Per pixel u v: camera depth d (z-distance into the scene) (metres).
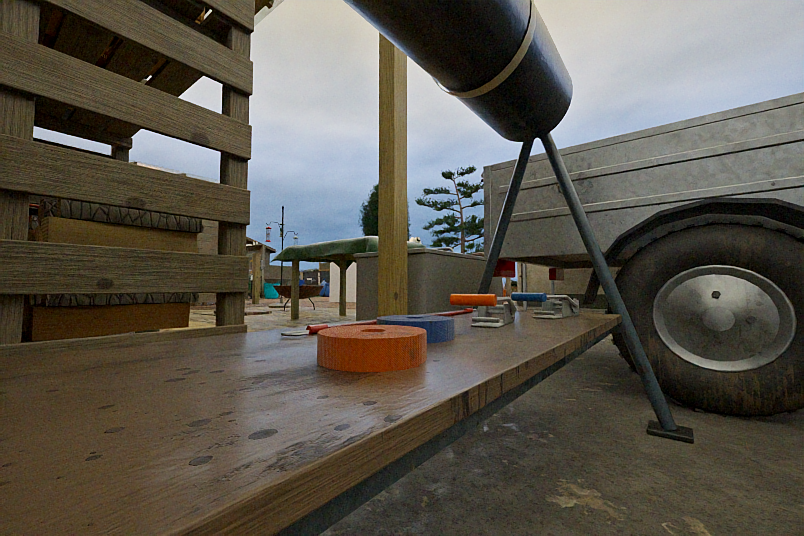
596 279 1.094
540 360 0.335
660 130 1.095
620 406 0.946
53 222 0.684
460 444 0.716
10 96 0.585
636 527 0.470
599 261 0.856
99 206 0.743
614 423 0.828
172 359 0.310
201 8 0.829
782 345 0.810
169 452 0.135
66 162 0.623
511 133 0.872
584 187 1.221
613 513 0.499
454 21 0.510
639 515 0.495
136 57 1.003
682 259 0.917
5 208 0.576
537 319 0.695
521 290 5.962
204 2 0.822
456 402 0.208
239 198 0.868
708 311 0.871
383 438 0.156
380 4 0.472
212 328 0.807
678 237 0.933
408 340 0.274
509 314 0.610
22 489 0.111
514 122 0.809
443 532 0.460
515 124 0.819
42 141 1.390
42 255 0.596
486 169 1.453
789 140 0.919
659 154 1.094
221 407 0.185
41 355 0.330
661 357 0.935
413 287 1.642
